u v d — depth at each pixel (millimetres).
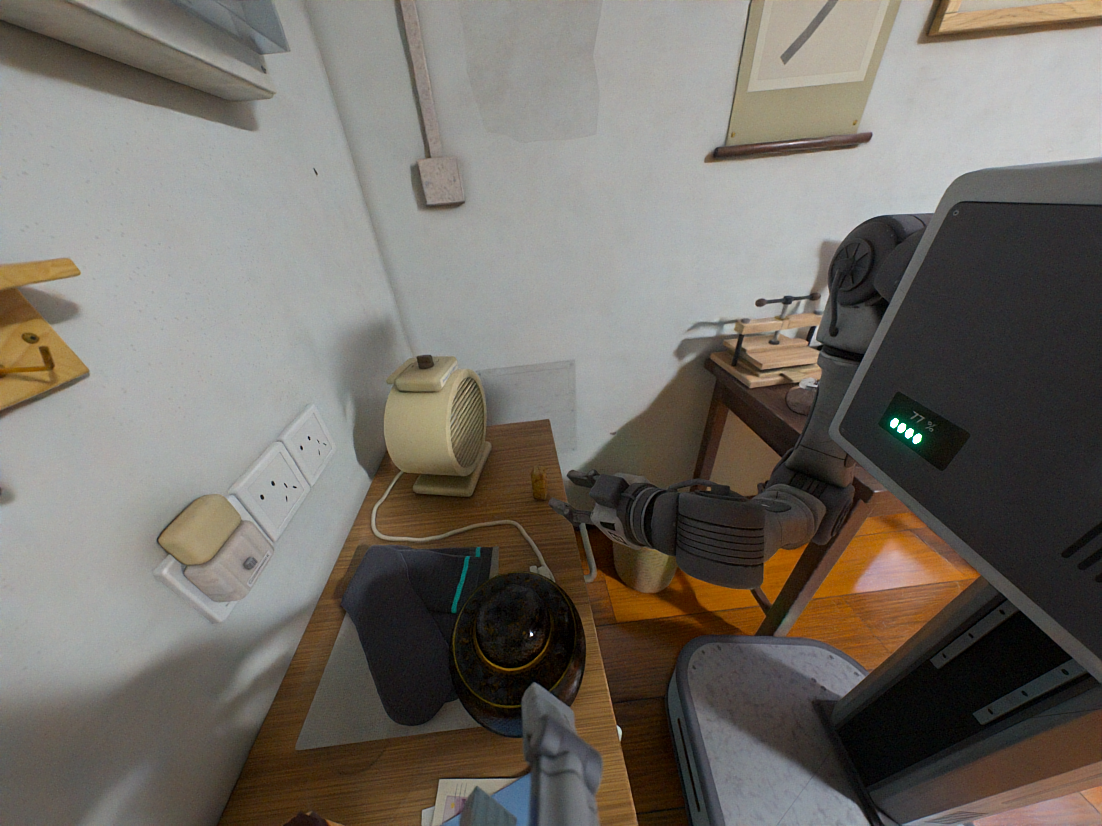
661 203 810
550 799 110
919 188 835
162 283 298
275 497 389
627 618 1131
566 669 261
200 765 284
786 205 833
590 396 1090
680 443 1228
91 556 230
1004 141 795
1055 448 214
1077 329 203
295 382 458
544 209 798
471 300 898
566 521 525
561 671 260
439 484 589
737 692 745
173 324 304
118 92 281
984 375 249
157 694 259
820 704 708
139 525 260
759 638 829
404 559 469
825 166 794
